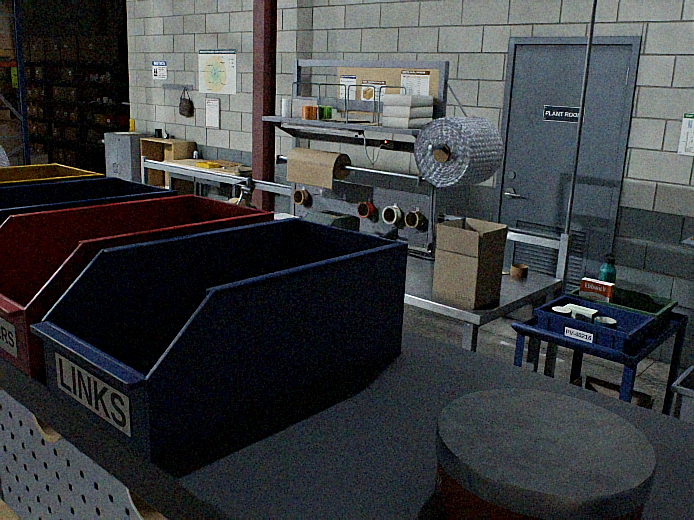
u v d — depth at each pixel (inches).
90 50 424.77
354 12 230.85
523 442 10.54
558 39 184.41
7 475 43.05
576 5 180.01
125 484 12.84
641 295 114.15
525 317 206.17
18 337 15.26
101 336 15.30
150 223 21.39
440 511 10.84
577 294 114.43
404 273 16.85
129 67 329.37
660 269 176.72
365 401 14.73
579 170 187.33
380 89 133.43
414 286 118.10
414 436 13.33
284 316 13.88
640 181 176.53
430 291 115.59
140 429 12.07
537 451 10.29
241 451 12.54
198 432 12.73
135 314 15.87
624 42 172.89
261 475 11.80
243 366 13.28
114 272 15.23
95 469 33.78
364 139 139.77
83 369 13.19
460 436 10.66
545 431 10.91
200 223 18.01
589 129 183.53
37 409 15.21
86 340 15.03
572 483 9.47
